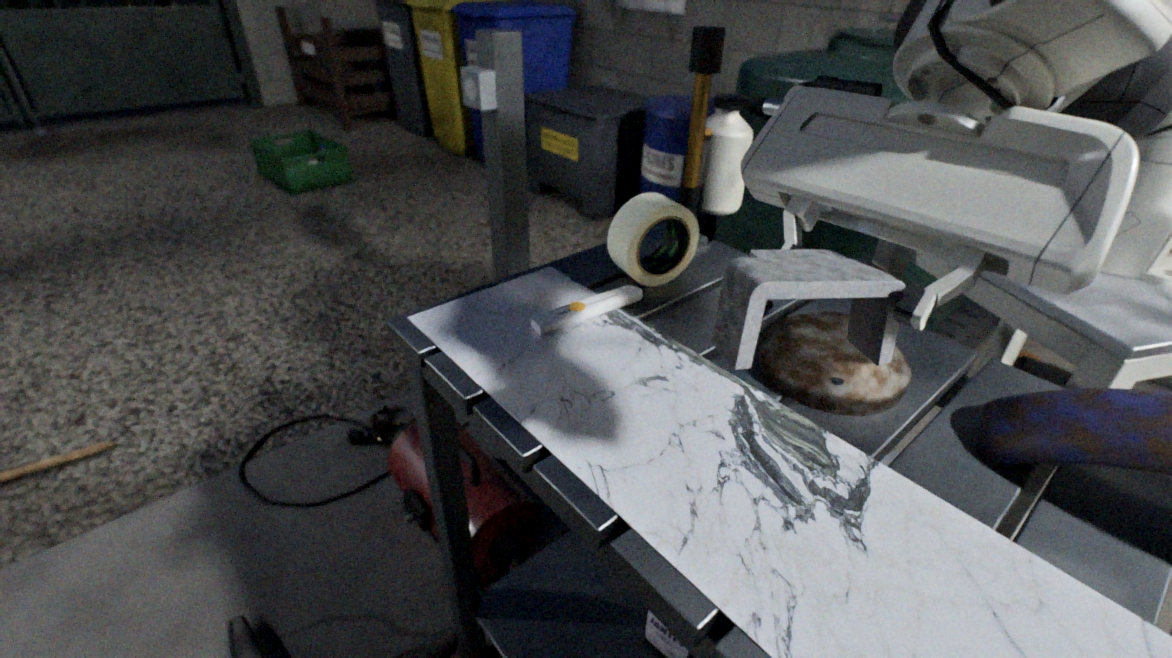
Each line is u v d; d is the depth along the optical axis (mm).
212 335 2000
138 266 2410
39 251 2502
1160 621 1208
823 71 1702
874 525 448
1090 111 381
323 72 4271
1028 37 293
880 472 495
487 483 1194
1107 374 625
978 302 773
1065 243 273
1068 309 664
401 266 2473
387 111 4831
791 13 2412
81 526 1335
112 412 1660
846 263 331
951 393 654
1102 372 630
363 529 1347
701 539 433
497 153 1433
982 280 764
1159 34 259
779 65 1793
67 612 1162
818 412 561
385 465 1516
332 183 3269
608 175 2861
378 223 2854
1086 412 467
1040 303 689
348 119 4256
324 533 1335
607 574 1035
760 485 479
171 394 1733
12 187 3134
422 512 1187
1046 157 291
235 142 3958
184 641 1120
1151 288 714
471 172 3552
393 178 3421
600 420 541
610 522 447
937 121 321
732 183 814
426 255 2568
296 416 1666
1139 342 609
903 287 319
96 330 2007
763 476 487
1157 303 682
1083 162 279
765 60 1854
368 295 2259
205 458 1521
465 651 1022
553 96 3000
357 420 1657
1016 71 310
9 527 1327
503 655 912
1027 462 483
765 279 298
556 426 532
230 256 2509
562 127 2888
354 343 1982
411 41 3796
